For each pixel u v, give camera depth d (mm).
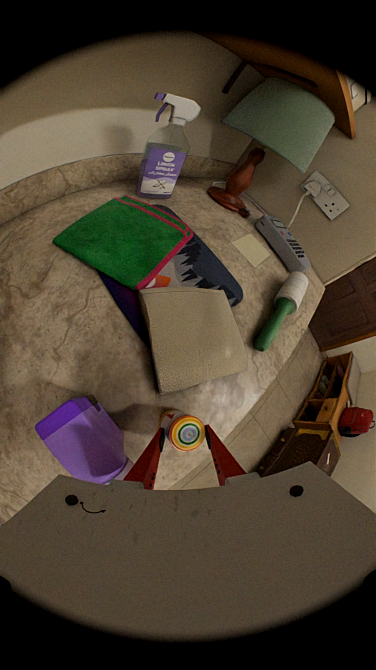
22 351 168
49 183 195
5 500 81
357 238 304
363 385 1234
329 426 980
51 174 180
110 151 222
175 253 283
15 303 176
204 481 977
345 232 328
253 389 265
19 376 158
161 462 189
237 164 441
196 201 371
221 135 287
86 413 114
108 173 269
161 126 207
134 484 71
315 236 424
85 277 225
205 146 320
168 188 303
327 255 427
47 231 219
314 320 1724
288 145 160
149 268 251
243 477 72
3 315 165
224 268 314
